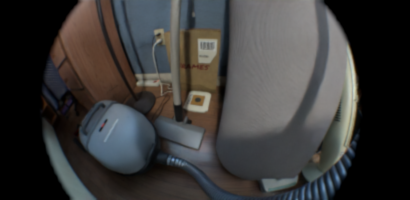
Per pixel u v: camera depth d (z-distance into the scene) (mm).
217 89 743
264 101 178
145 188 318
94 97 398
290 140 169
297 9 72
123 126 275
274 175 215
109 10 284
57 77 245
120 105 352
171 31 263
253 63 177
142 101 636
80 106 664
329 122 116
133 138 266
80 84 298
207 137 500
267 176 223
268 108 176
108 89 506
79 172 252
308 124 144
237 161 256
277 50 133
